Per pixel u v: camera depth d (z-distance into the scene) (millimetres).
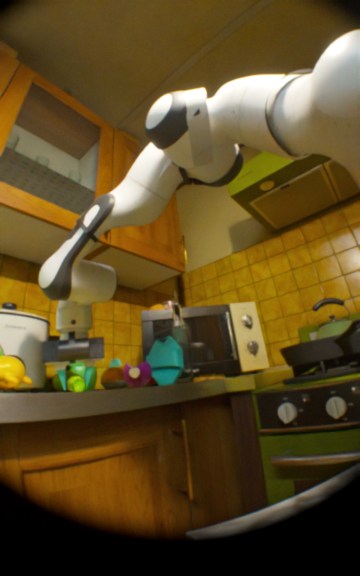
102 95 1386
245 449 637
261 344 984
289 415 531
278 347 1227
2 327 582
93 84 1323
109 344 1196
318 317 1150
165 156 516
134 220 537
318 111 200
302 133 259
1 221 796
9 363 439
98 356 587
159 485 485
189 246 1834
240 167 509
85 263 563
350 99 168
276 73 1355
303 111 241
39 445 358
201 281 1666
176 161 472
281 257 1362
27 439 349
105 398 438
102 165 1142
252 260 1471
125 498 415
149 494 452
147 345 956
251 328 1012
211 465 606
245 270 1481
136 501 426
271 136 324
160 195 534
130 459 465
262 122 326
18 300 955
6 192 741
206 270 1668
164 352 673
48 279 504
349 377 499
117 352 1208
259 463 601
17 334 598
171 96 412
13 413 322
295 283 1270
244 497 641
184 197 2037
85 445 411
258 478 587
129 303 1390
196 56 1244
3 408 315
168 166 507
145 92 1401
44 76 1243
